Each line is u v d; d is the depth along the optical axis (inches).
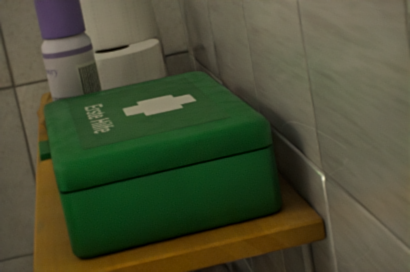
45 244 28.78
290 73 27.22
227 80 39.03
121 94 34.25
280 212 27.88
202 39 43.77
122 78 39.14
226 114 28.27
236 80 36.83
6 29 48.48
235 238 26.48
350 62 21.06
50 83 36.19
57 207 32.30
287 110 28.70
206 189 26.98
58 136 29.41
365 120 20.88
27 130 49.96
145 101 32.27
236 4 33.41
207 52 43.06
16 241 51.35
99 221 26.51
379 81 19.32
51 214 31.64
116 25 40.91
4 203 50.71
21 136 49.99
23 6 48.35
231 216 27.35
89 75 35.99
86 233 26.52
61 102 34.84
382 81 19.13
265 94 31.58
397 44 17.79
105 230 26.62
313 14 23.31
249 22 31.66
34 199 50.96
